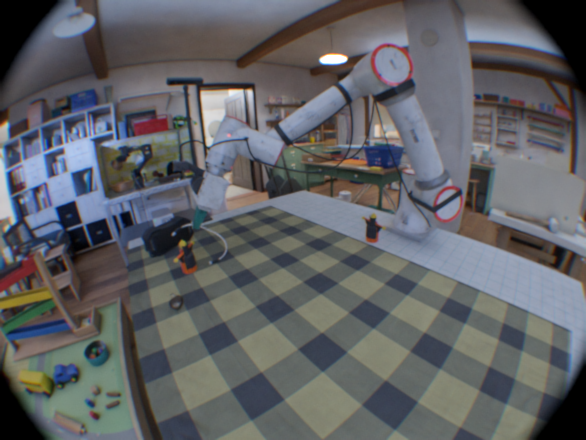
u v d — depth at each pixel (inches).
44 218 74.25
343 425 9.93
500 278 19.22
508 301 15.87
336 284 22.49
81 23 24.13
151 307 19.97
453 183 66.94
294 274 24.64
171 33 71.75
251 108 150.15
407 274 22.73
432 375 11.80
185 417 10.32
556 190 23.42
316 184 180.79
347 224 36.23
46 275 19.61
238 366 14.31
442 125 63.46
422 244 28.36
